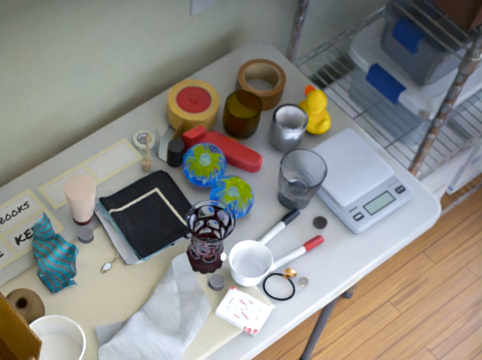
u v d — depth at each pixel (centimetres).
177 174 171.9
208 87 175.2
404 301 245.6
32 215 166.2
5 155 168.5
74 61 159.9
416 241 254.6
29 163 176.0
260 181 171.9
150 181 168.8
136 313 156.6
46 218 159.3
